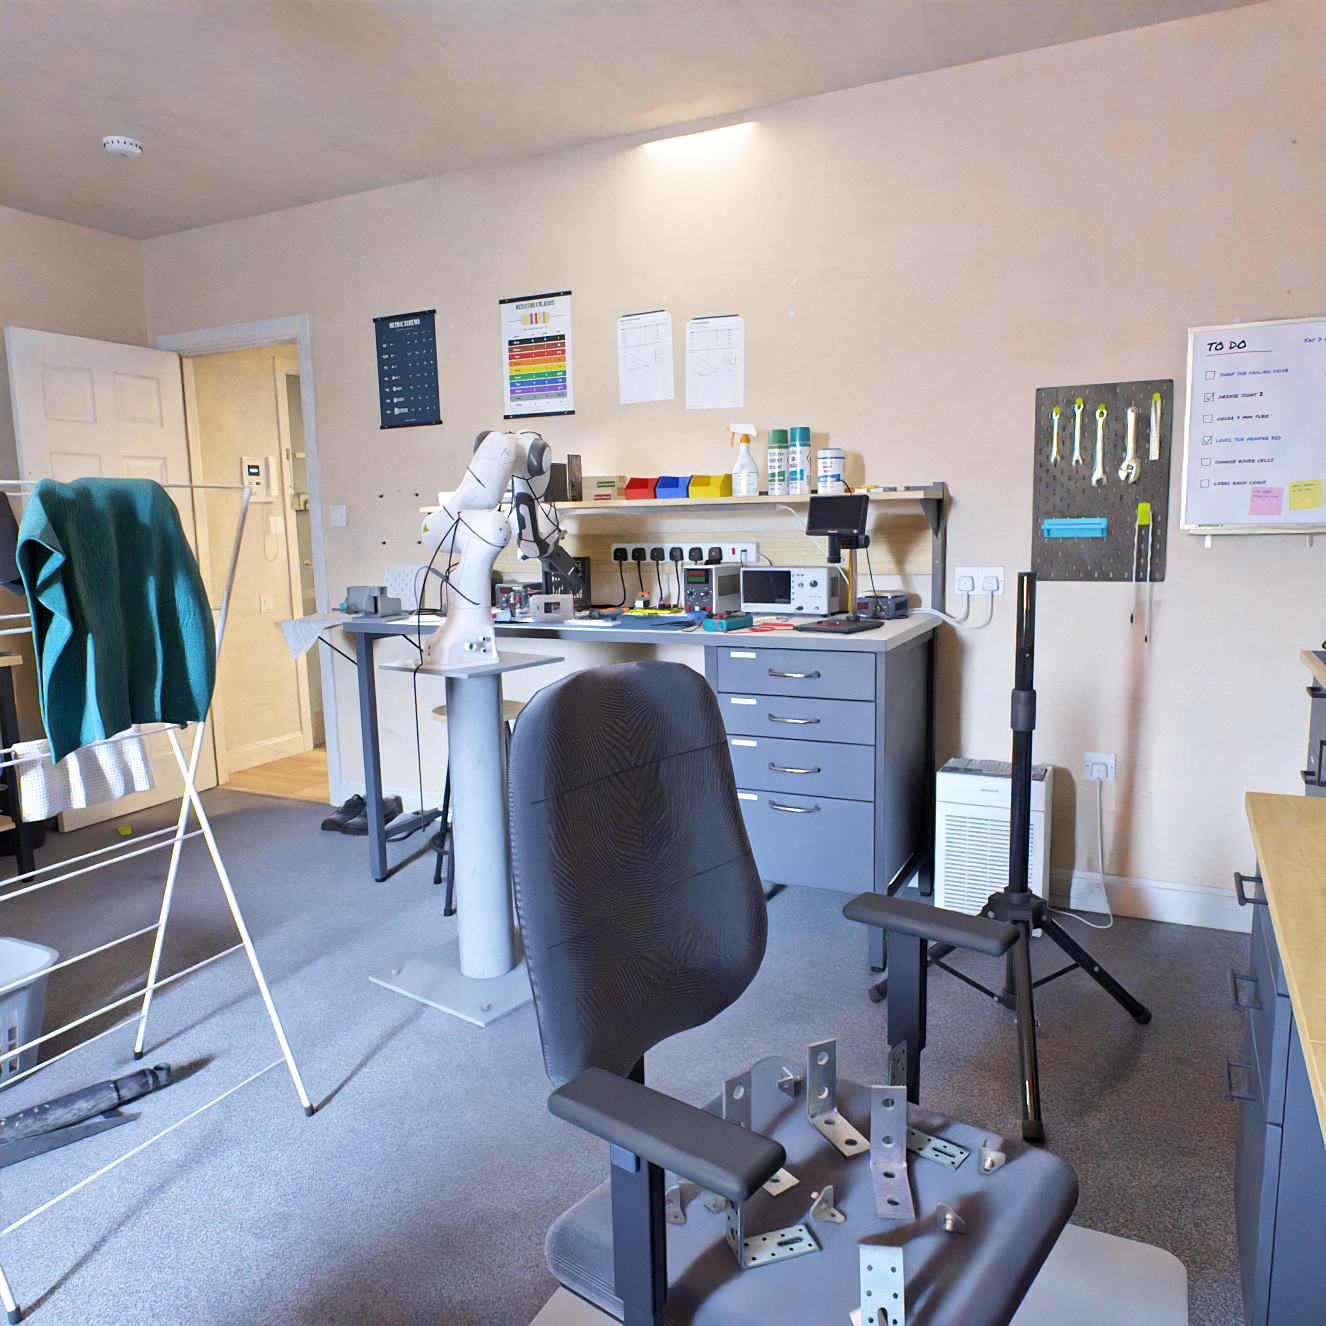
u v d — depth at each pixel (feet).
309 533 17.926
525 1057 7.579
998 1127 6.575
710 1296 3.330
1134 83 8.957
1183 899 9.674
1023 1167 3.944
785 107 10.348
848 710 8.588
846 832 8.749
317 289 13.392
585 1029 3.716
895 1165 3.939
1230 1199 5.825
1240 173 8.703
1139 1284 5.204
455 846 8.759
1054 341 9.542
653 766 4.282
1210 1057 7.341
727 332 10.958
